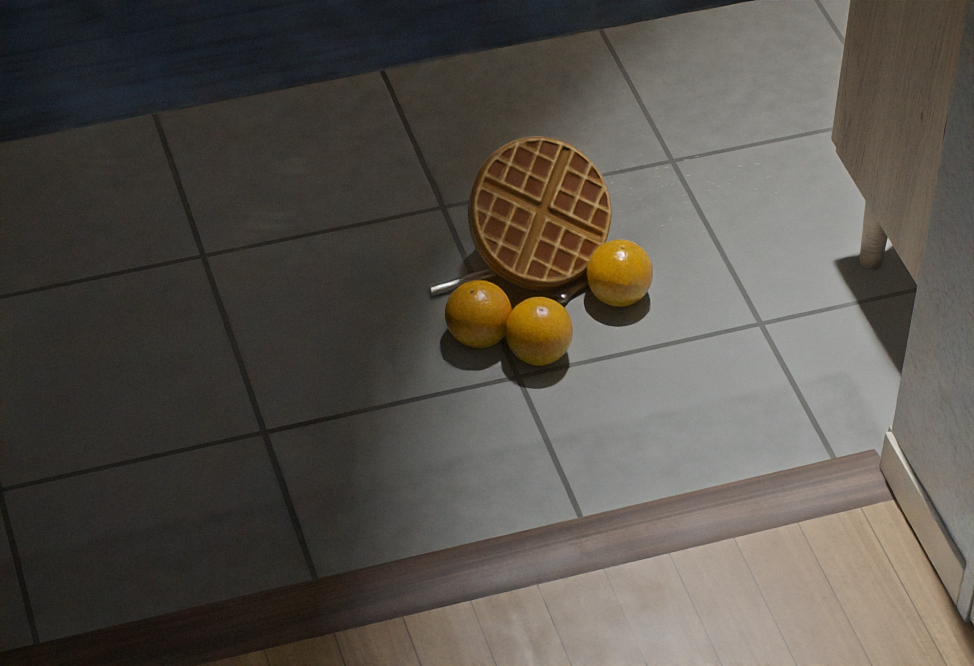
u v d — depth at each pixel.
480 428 2.994
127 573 2.837
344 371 3.054
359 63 0.316
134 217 3.232
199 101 0.313
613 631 2.792
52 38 0.299
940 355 2.742
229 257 3.185
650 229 3.231
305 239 3.209
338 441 2.977
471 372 3.056
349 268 3.175
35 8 0.296
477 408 3.016
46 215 3.232
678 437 2.989
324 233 3.217
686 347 3.090
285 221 3.231
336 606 2.806
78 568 2.841
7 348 3.071
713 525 2.893
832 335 3.108
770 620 2.806
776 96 3.413
